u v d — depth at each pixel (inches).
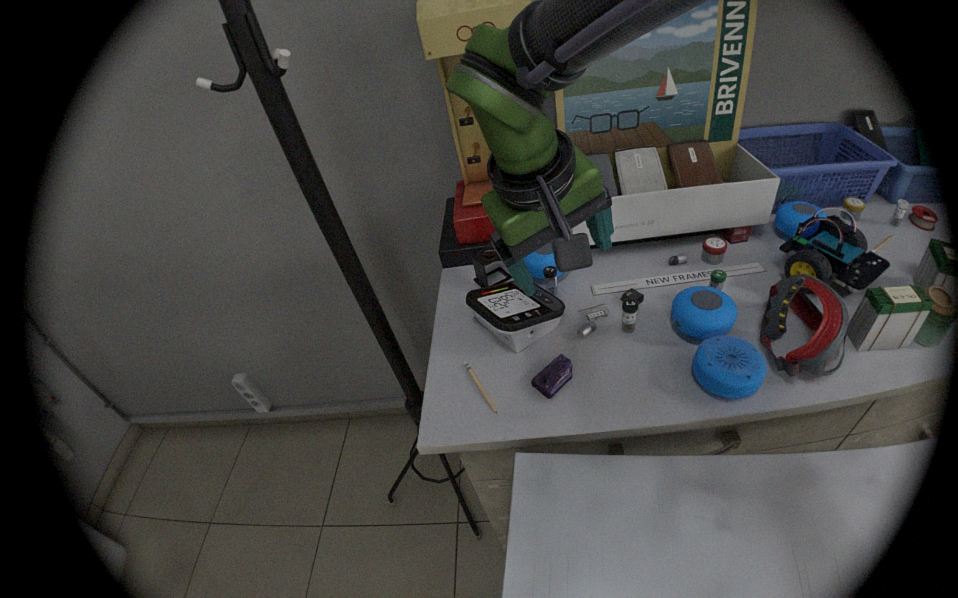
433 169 35.56
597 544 14.91
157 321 48.28
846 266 21.45
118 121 31.24
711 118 27.04
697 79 25.31
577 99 26.44
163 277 43.45
